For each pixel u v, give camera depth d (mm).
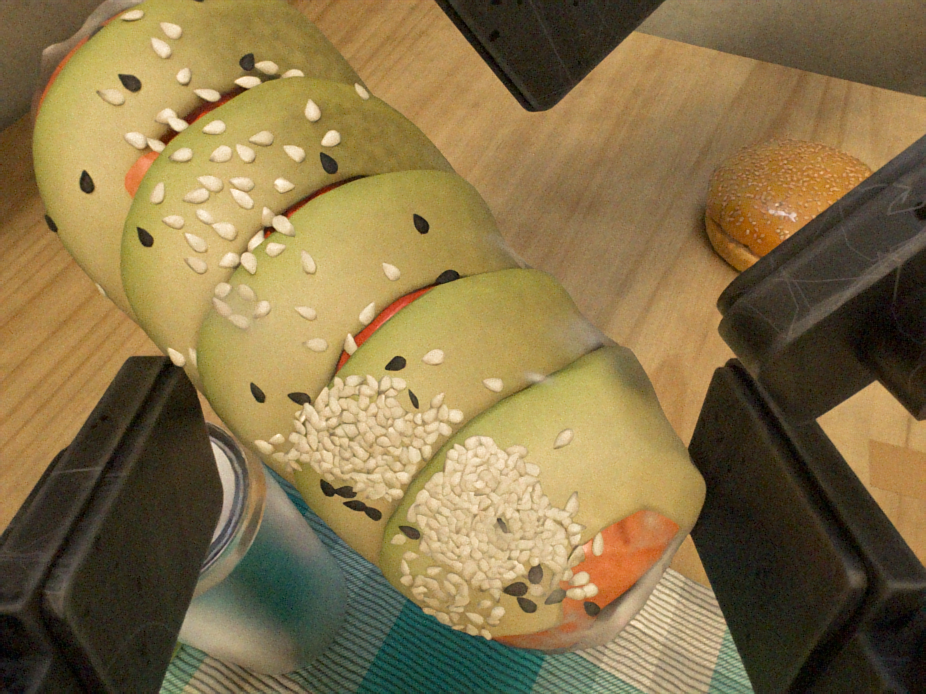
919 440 347
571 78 100
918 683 61
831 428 352
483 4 84
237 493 181
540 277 87
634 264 418
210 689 282
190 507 90
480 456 76
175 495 85
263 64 83
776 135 487
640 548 81
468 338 78
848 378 64
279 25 87
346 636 293
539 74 97
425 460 78
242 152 77
